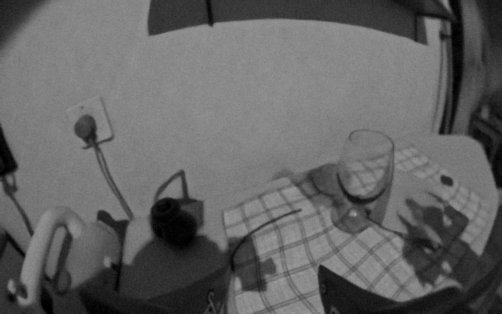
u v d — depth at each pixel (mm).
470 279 484
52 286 124
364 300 54
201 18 271
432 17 316
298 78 377
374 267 194
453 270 135
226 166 428
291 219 290
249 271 225
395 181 306
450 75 465
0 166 185
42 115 237
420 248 190
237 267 231
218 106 359
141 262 242
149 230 297
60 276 141
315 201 316
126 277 217
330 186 306
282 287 200
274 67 352
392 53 410
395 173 315
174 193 421
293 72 368
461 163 311
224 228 293
